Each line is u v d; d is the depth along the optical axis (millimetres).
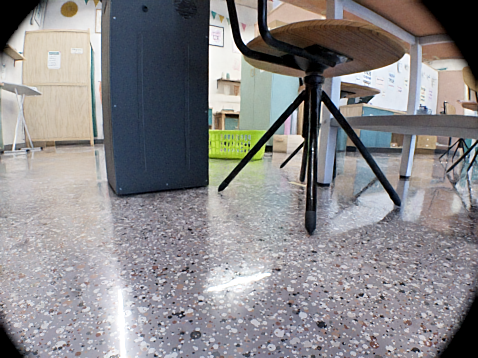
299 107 3107
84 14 4349
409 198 746
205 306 253
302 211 595
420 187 939
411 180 1112
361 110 3466
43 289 259
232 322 231
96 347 189
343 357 186
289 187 880
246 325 227
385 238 433
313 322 230
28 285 262
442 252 367
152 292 273
